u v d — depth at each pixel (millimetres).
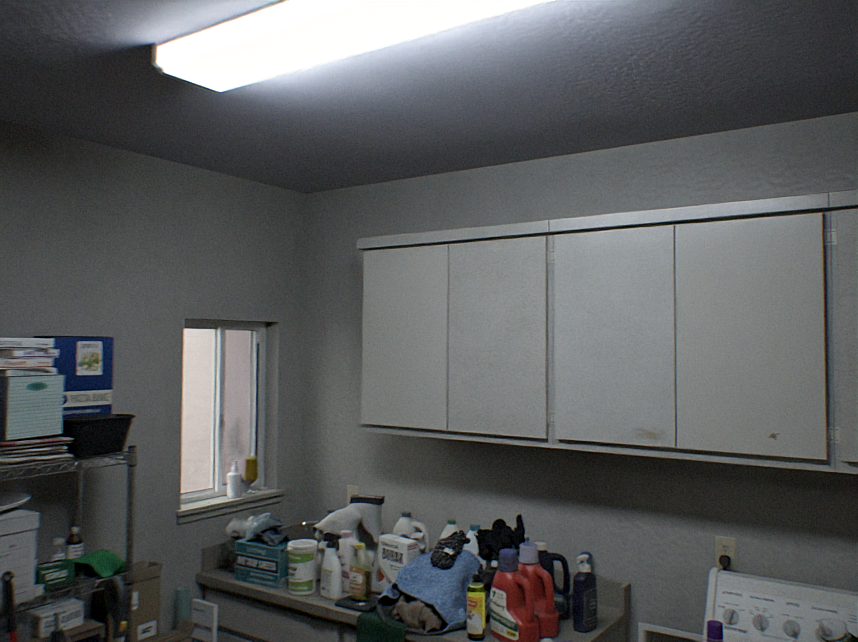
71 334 2919
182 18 1867
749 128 2763
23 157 2782
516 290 2902
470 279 3019
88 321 2978
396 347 3212
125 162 3126
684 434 2527
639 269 2635
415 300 3166
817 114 2602
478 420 2974
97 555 2618
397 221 3649
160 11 1829
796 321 2350
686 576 2827
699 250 2523
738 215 2449
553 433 2816
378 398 3256
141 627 2960
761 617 2537
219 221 3521
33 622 2448
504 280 2933
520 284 2893
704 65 2158
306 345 3952
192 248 3393
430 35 1961
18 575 2332
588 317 2733
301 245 3962
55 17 1866
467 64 2160
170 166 3306
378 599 2828
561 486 3121
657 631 2875
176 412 3306
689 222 2566
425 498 3497
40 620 2437
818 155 2632
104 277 3038
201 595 3395
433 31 1758
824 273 2330
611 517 2997
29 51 2082
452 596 2728
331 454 3827
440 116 2648
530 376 2854
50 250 2858
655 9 1804
